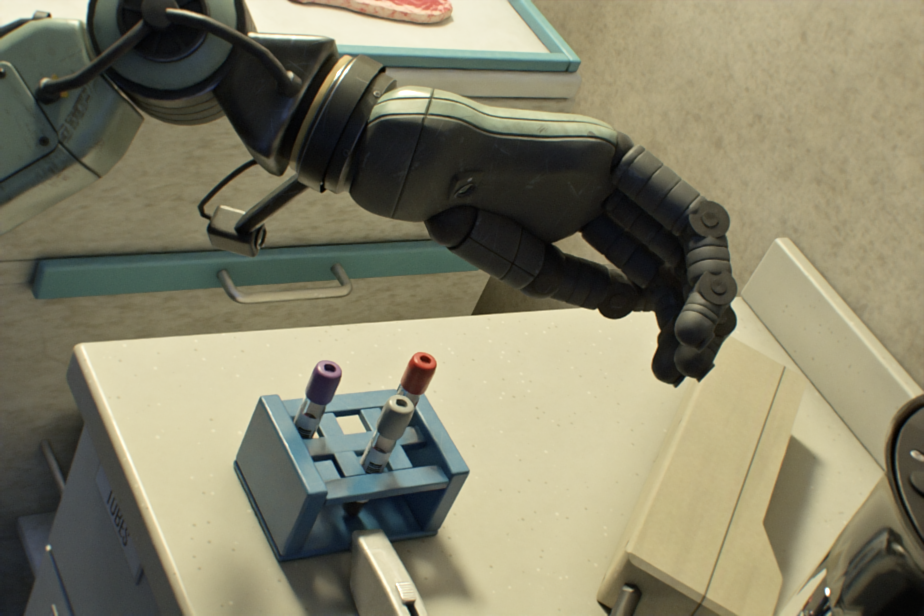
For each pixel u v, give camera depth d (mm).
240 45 649
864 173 1081
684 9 1225
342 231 1189
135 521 802
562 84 1187
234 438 854
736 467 929
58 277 1059
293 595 785
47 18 666
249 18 674
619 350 1055
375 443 809
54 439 1203
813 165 1120
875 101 1070
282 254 1157
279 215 1141
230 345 911
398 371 950
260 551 799
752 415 977
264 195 1118
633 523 878
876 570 539
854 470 1050
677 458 915
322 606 787
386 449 810
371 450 798
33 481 1228
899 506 518
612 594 852
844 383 1085
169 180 1063
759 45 1158
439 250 1242
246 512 816
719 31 1193
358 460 805
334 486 783
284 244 1167
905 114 1049
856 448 1071
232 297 1120
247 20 667
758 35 1159
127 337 1158
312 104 663
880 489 553
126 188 1049
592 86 1326
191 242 1117
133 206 1064
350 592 801
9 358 1115
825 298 1095
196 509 805
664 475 898
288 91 659
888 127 1061
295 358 924
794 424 1065
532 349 1019
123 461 814
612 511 925
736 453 940
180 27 655
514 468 922
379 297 1272
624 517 925
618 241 728
